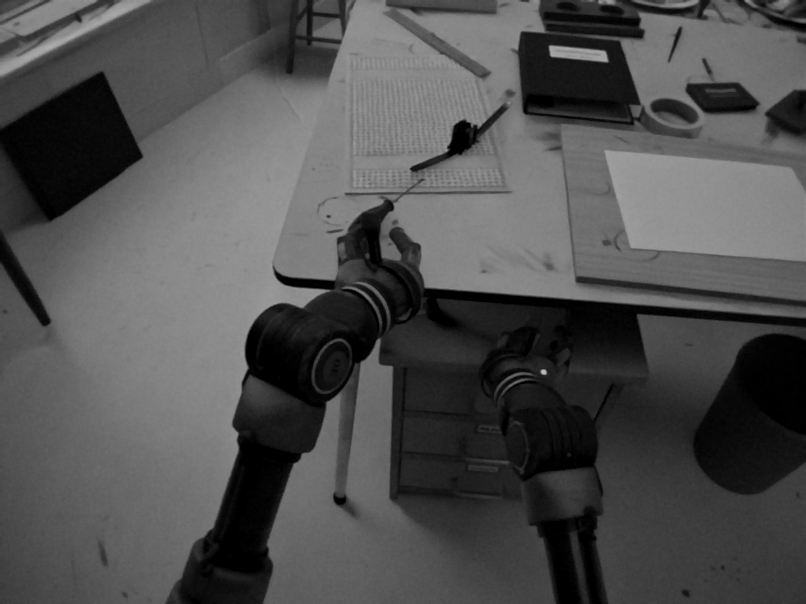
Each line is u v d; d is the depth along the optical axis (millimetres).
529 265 766
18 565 1203
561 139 936
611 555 1259
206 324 1637
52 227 1874
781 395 1364
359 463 1388
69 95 1830
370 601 1192
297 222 808
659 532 1292
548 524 582
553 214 831
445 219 818
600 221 806
